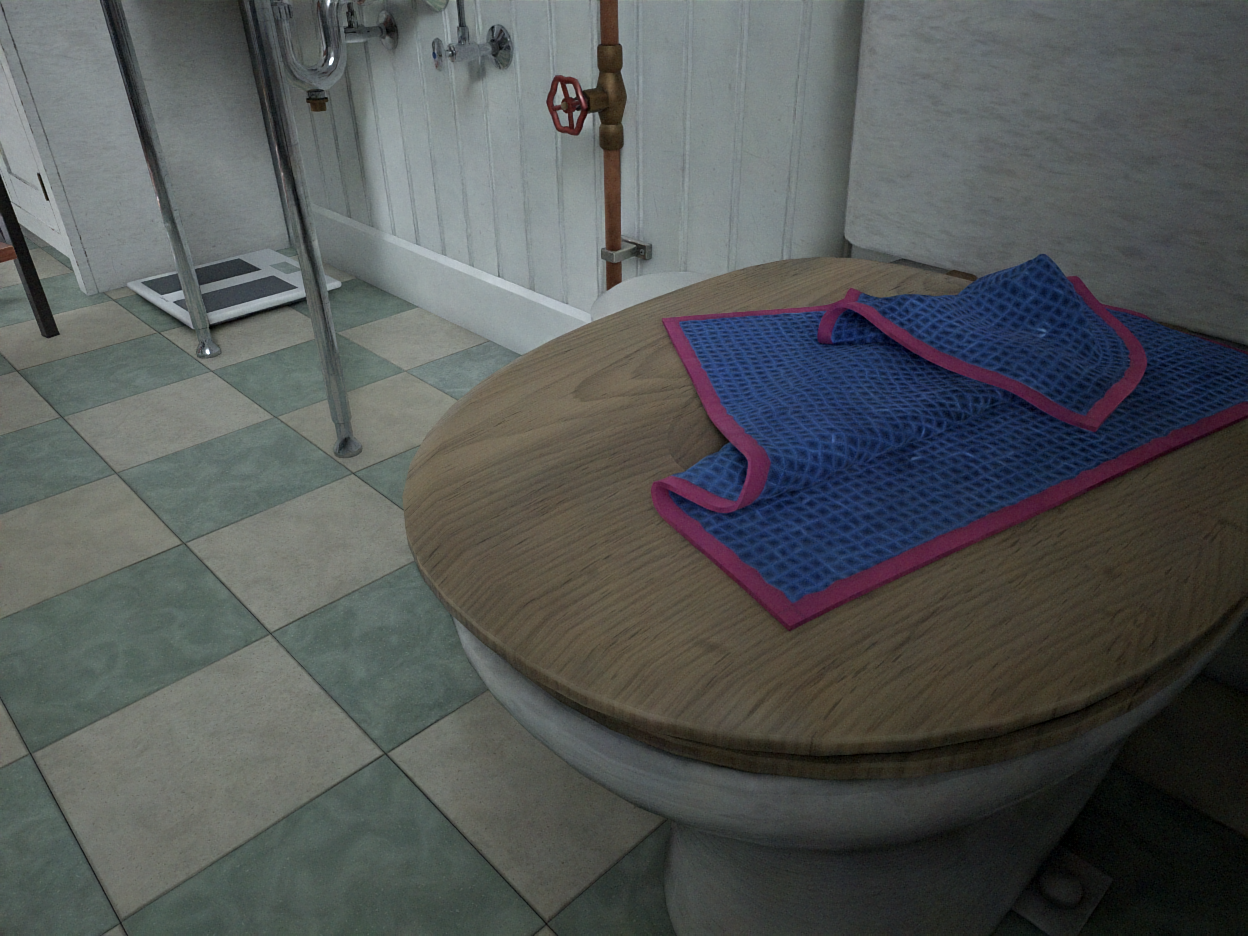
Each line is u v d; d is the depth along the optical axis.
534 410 0.464
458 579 0.357
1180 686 0.389
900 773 0.314
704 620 0.328
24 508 1.191
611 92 1.128
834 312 0.501
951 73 0.670
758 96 1.044
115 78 1.734
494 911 0.707
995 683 0.305
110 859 0.752
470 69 1.401
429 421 1.379
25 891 0.729
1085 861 0.735
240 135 1.925
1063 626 0.325
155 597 1.034
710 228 1.170
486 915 0.705
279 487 1.227
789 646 0.316
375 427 1.365
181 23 1.776
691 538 0.363
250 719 0.877
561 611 0.334
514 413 0.463
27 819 0.786
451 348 1.606
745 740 0.296
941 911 0.590
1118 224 0.628
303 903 0.715
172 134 1.836
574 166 1.312
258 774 0.822
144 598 1.033
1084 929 0.691
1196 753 0.831
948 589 0.340
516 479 0.409
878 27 0.696
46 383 1.504
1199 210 0.591
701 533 0.366
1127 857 0.742
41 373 1.536
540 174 1.373
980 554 0.357
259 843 0.762
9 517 1.174
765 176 1.078
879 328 0.486
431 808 0.788
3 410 1.424
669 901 0.684
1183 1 0.555
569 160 1.315
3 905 0.720
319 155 1.851
